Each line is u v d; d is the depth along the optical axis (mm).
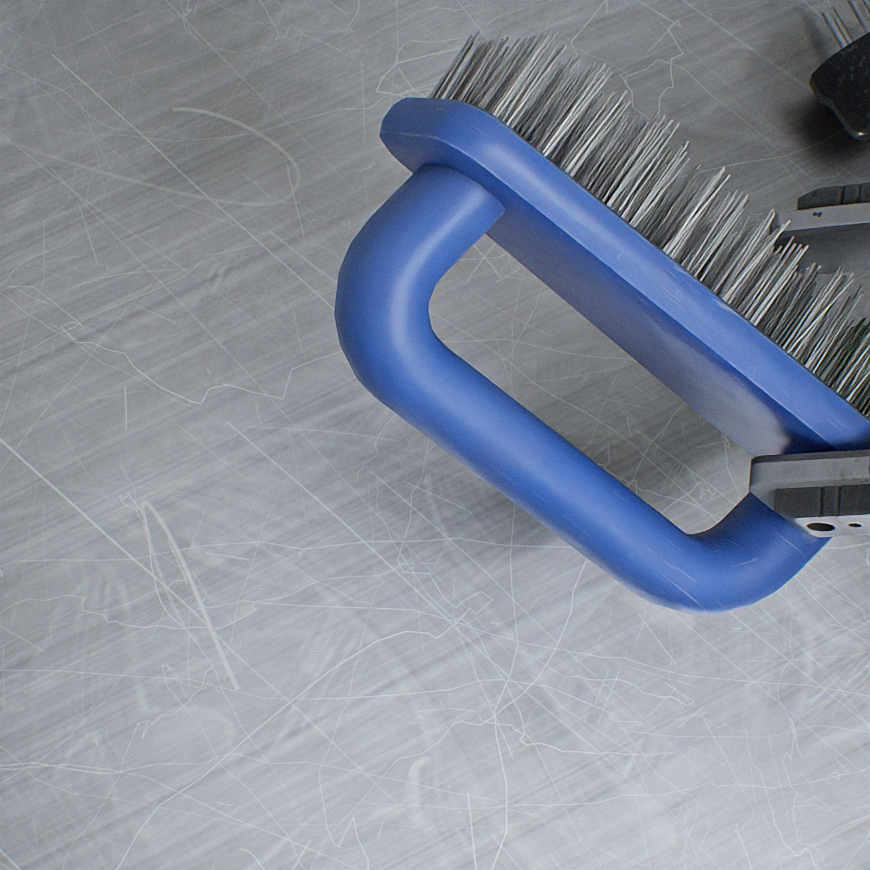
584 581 688
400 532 687
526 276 706
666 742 681
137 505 682
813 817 680
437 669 680
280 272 699
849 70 694
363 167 708
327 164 708
